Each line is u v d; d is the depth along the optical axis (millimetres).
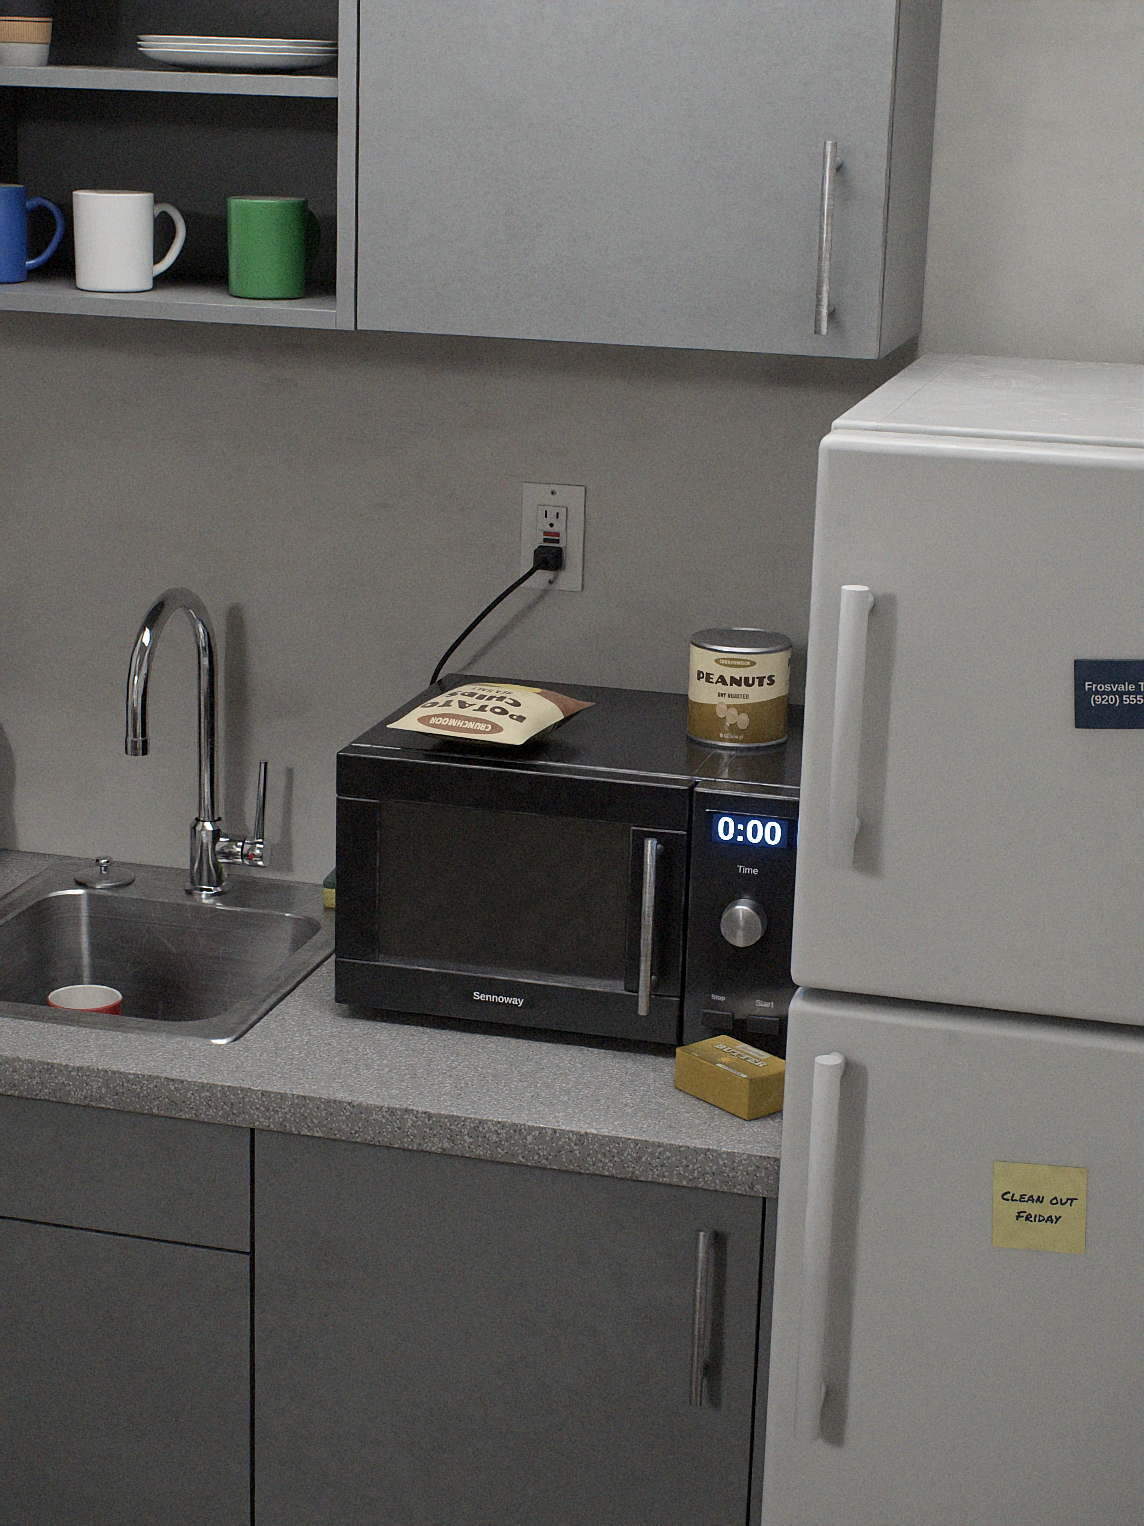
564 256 2509
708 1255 2398
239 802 3076
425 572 2951
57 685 3099
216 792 2997
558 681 2942
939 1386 2307
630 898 2545
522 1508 2554
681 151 2458
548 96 2477
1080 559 2107
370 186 2540
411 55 2500
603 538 2890
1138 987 2177
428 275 2547
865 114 2408
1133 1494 2285
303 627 3004
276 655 3020
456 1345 2530
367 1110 2449
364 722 3012
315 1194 2530
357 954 2632
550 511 2889
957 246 2721
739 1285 2440
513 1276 2497
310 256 2733
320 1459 2599
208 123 2858
